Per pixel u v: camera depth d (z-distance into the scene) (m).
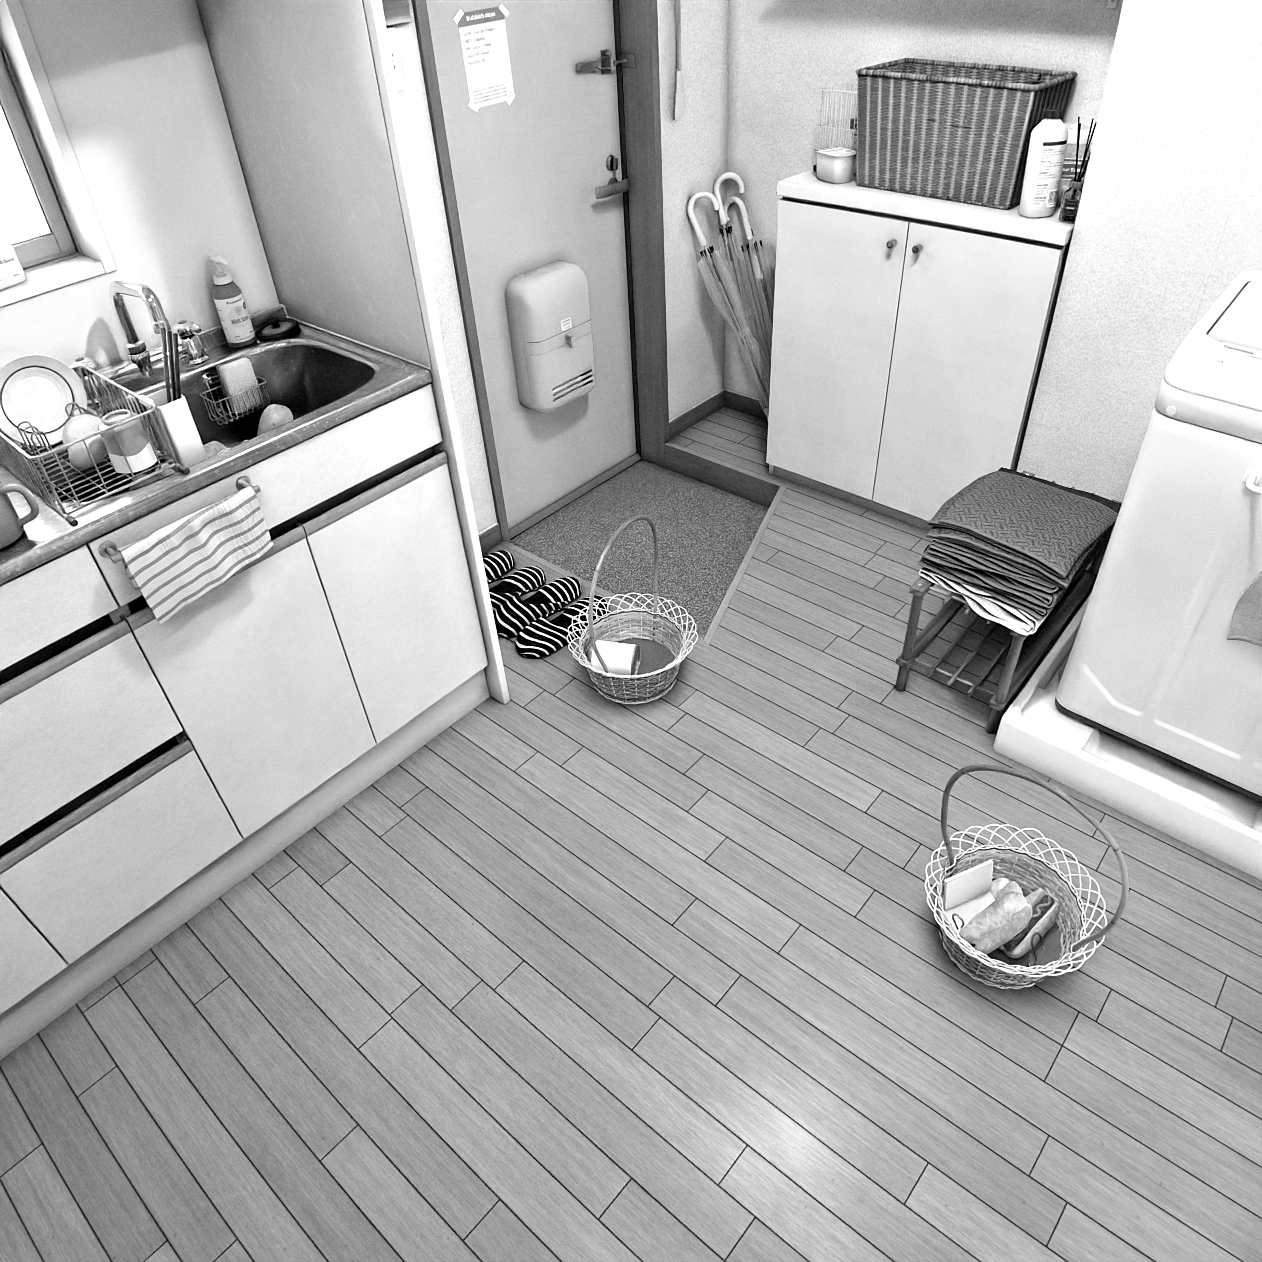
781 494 2.815
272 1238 1.268
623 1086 1.431
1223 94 1.619
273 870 1.788
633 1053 1.473
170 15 1.468
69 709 1.327
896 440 2.510
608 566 2.717
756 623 2.329
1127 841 1.749
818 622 2.321
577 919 1.676
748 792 1.896
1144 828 1.770
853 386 2.512
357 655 1.744
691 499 2.995
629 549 2.783
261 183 1.656
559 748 2.018
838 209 2.263
